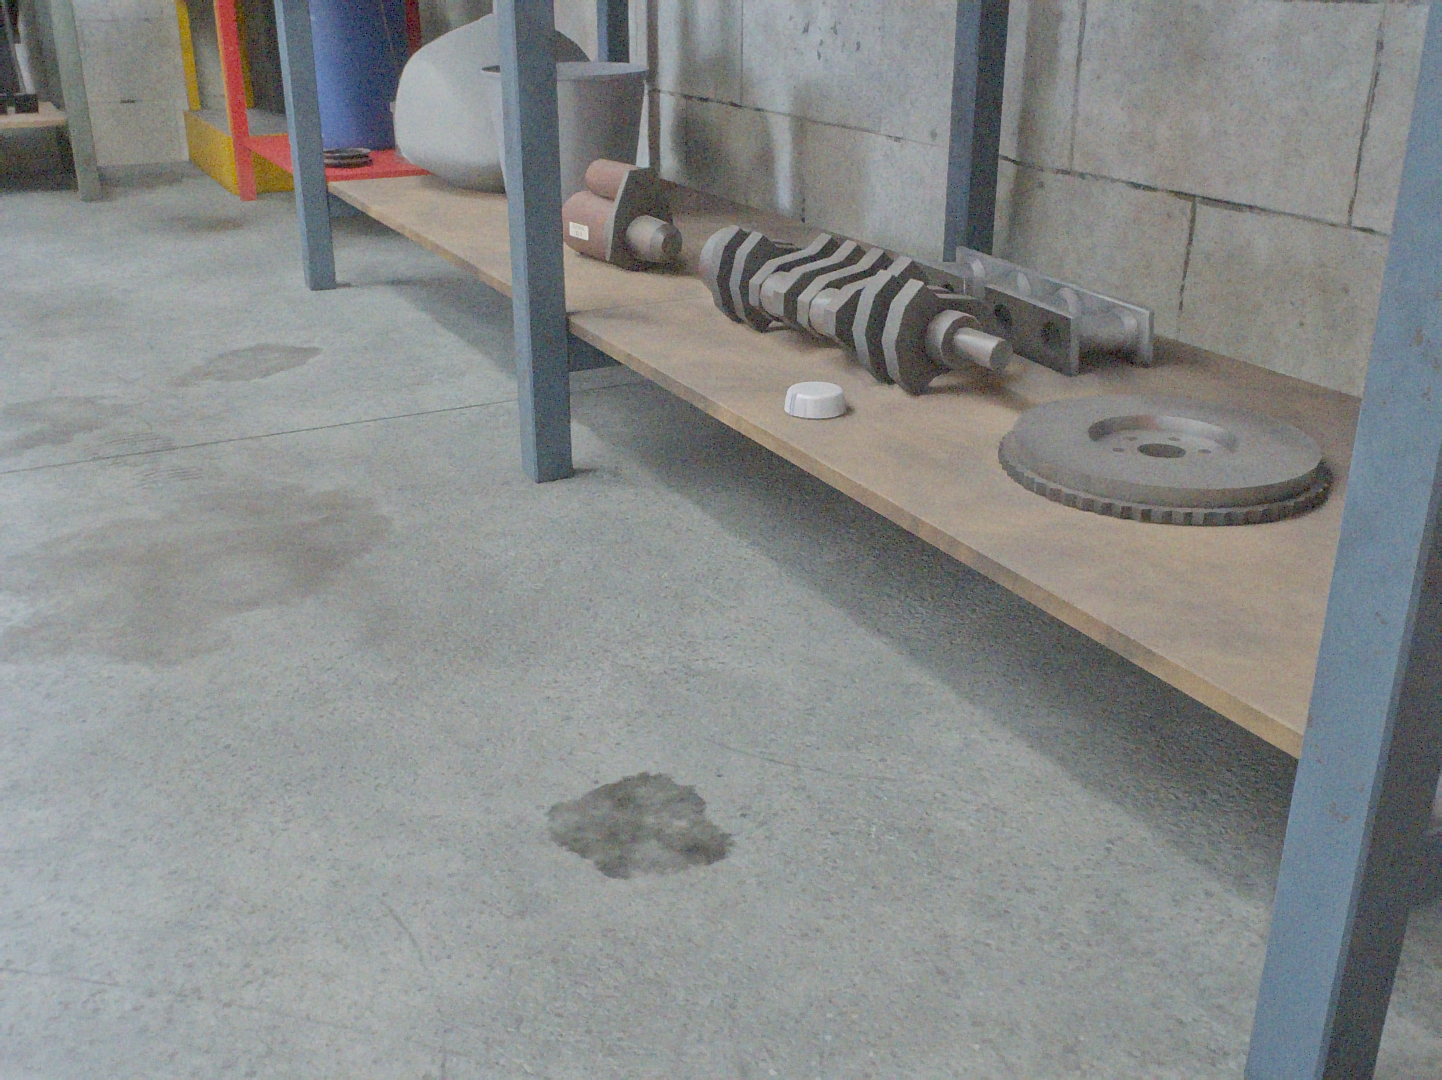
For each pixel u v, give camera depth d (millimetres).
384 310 2613
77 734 1217
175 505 1711
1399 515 677
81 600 1464
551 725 1232
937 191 2153
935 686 1297
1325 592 999
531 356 1718
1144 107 1754
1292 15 1542
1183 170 1717
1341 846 743
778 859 1053
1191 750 1195
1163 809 1113
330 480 1790
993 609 1446
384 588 1492
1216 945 962
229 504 1714
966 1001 912
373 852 1060
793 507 1706
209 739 1210
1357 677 715
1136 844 1070
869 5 2224
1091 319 1507
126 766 1170
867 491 1194
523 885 1023
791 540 1612
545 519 1670
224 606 1451
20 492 1751
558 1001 911
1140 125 1766
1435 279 638
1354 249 1525
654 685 1298
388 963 945
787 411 1373
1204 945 962
